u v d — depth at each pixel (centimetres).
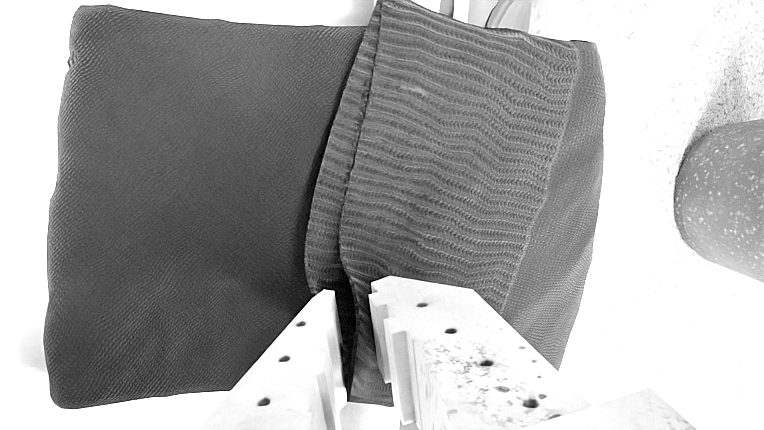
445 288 10.0
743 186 17.1
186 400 13.8
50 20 11.4
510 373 7.4
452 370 7.6
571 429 5.1
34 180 11.7
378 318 9.8
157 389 11.9
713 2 19.5
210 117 11.6
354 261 10.9
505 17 11.8
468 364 7.7
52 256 11.0
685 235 20.1
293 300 12.2
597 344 19.3
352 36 11.3
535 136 11.6
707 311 21.8
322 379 8.2
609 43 17.5
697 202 18.7
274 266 12.1
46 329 11.2
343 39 11.3
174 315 11.8
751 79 21.1
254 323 12.3
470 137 11.3
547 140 11.7
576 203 12.4
